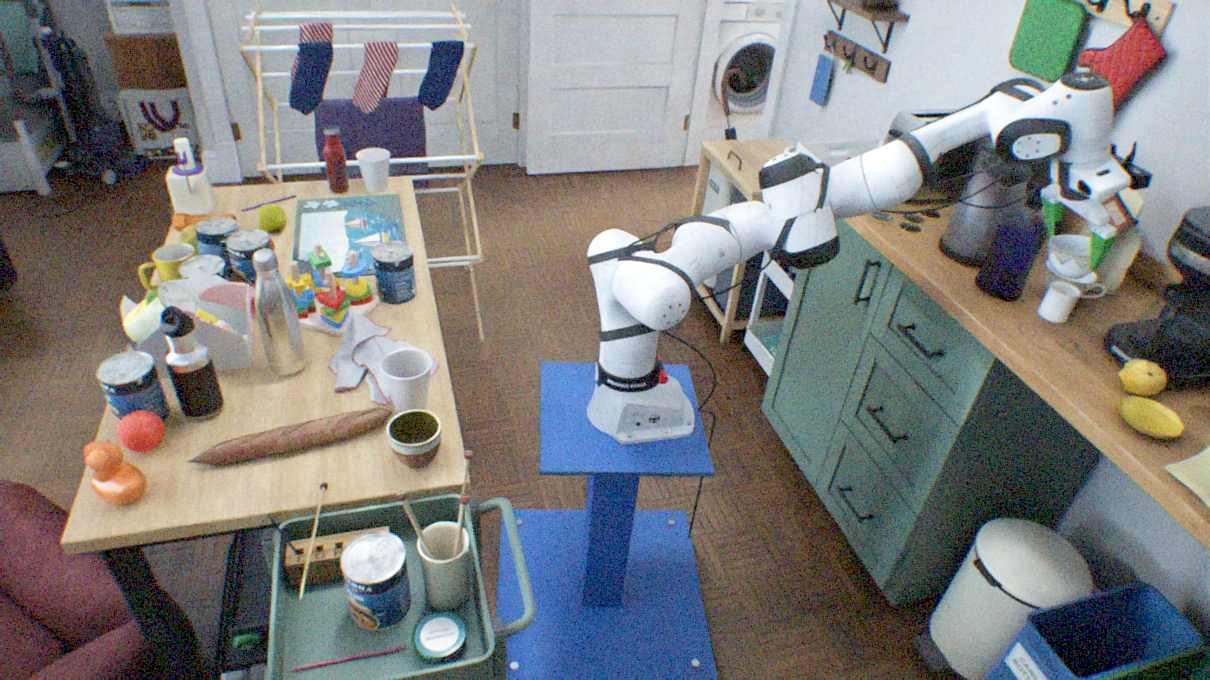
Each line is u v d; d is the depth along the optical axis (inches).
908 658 72.83
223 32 130.97
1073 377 52.17
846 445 78.23
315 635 41.33
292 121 143.61
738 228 54.54
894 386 70.00
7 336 102.95
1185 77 59.95
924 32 88.39
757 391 104.76
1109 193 47.61
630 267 52.19
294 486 47.53
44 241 123.71
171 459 48.58
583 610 74.29
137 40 144.36
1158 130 62.68
